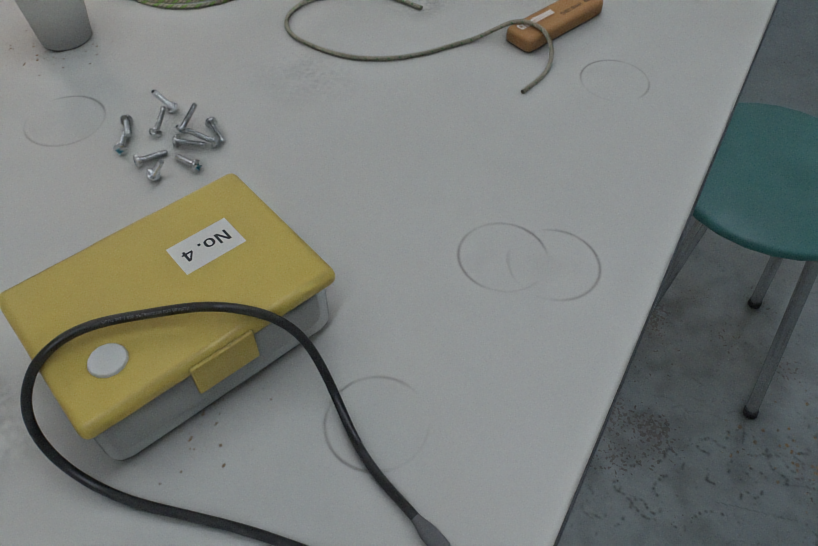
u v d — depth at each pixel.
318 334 0.500
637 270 0.539
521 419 0.459
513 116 0.654
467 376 0.479
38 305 0.434
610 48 0.725
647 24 0.753
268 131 0.639
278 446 0.446
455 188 0.594
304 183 0.597
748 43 0.732
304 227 0.565
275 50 0.719
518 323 0.507
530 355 0.490
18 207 0.577
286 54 0.715
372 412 0.461
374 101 0.667
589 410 0.463
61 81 0.684
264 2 0.777
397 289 0.526
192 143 0.618
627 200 0.586
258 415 0.460
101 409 0.389
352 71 0.697
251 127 0.642
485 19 0.758
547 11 0.735
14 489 0.428
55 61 0.705
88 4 0.772
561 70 0.700
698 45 0.729
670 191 0.593
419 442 0.448
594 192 0.592
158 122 0.623
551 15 0.730
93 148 0.623
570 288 0.527
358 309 0.514
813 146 1.062
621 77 0.693
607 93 0.677
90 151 0.621
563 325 0.506
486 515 0.419
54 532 0.411
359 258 0.545
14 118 0.649
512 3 0.778
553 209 0.579
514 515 0.419
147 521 0.416
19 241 0.554
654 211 0.578
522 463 0.440
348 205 0.581
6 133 0.635
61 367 0.406
